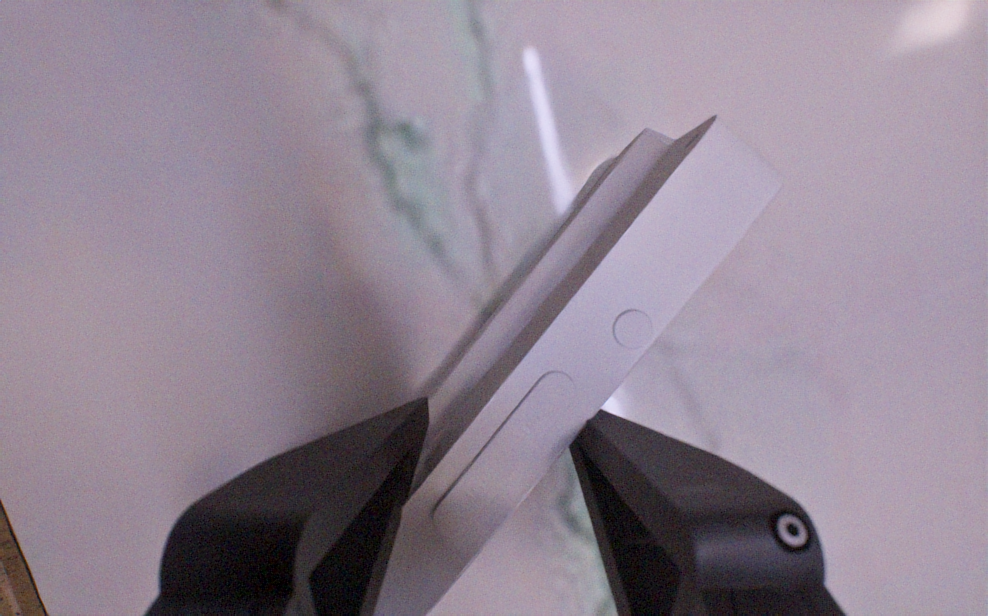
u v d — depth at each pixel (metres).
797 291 0.185
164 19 0.166
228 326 0.179
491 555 0.193
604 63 0.173
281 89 0.170
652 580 0.096
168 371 0.180
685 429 0.190
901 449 0.194
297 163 0.173
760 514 0.068
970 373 0.191
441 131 0.174
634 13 0.171
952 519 0.198
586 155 0.176
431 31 0.170
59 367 0.178
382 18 0.168
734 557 0.065
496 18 0.170
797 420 0.191
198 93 0.169
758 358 0.188
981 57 0.177
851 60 0.176
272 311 0.179
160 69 0.168
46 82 0.167
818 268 0.184
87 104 0.168
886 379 0.190
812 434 0.192
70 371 0.179
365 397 0.184
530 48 0.171
